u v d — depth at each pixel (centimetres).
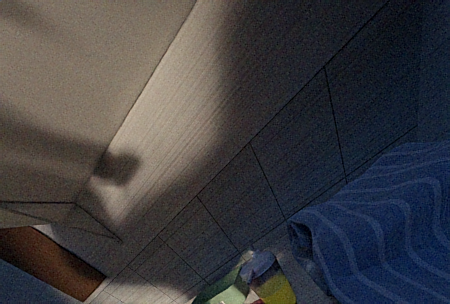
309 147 34.6
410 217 15.5
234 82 28.7
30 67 18.7
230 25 25.1
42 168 28.4
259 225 44.8
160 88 28.7
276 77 28.5
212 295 56.4
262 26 25.2
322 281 25.8
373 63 27.8
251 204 41.3
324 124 32.4
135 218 42.5
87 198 39.1
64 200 36.9
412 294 14.4
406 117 32.3
